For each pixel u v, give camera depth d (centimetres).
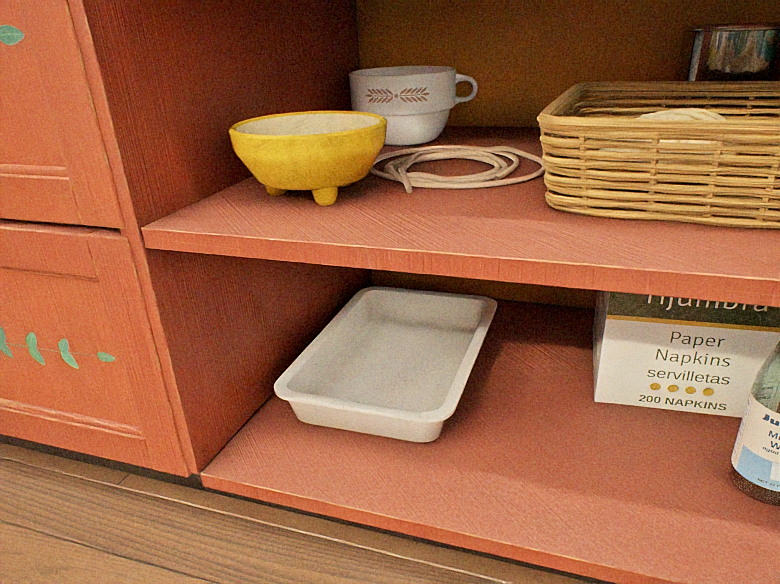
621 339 62.8
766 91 54.3
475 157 62.9
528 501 54.1
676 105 63.3
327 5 71.8
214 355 59.1
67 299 54.8
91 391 59.8
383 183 56.4
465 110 80.7
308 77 69.7
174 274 52.1
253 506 68.4
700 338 60.5
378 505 54.4
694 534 50.0
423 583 58.3
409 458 59.9
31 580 60.5
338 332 76.0
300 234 44.4
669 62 70.6
